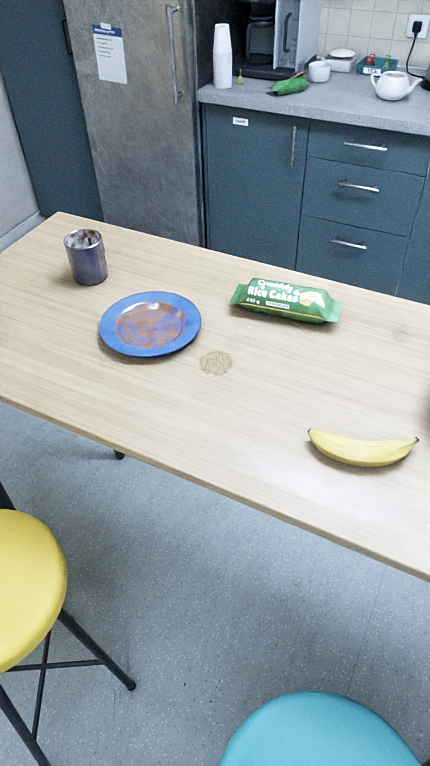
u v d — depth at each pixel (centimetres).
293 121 223.0
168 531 187.2
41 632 96.6
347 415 90.3
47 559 104.2
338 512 77.8
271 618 165.6
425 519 76.5
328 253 256.3
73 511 193.9
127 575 176.6
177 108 234.7
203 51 226.2
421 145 206.4
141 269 122.2
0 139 290.9
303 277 118.1
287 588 171.9
